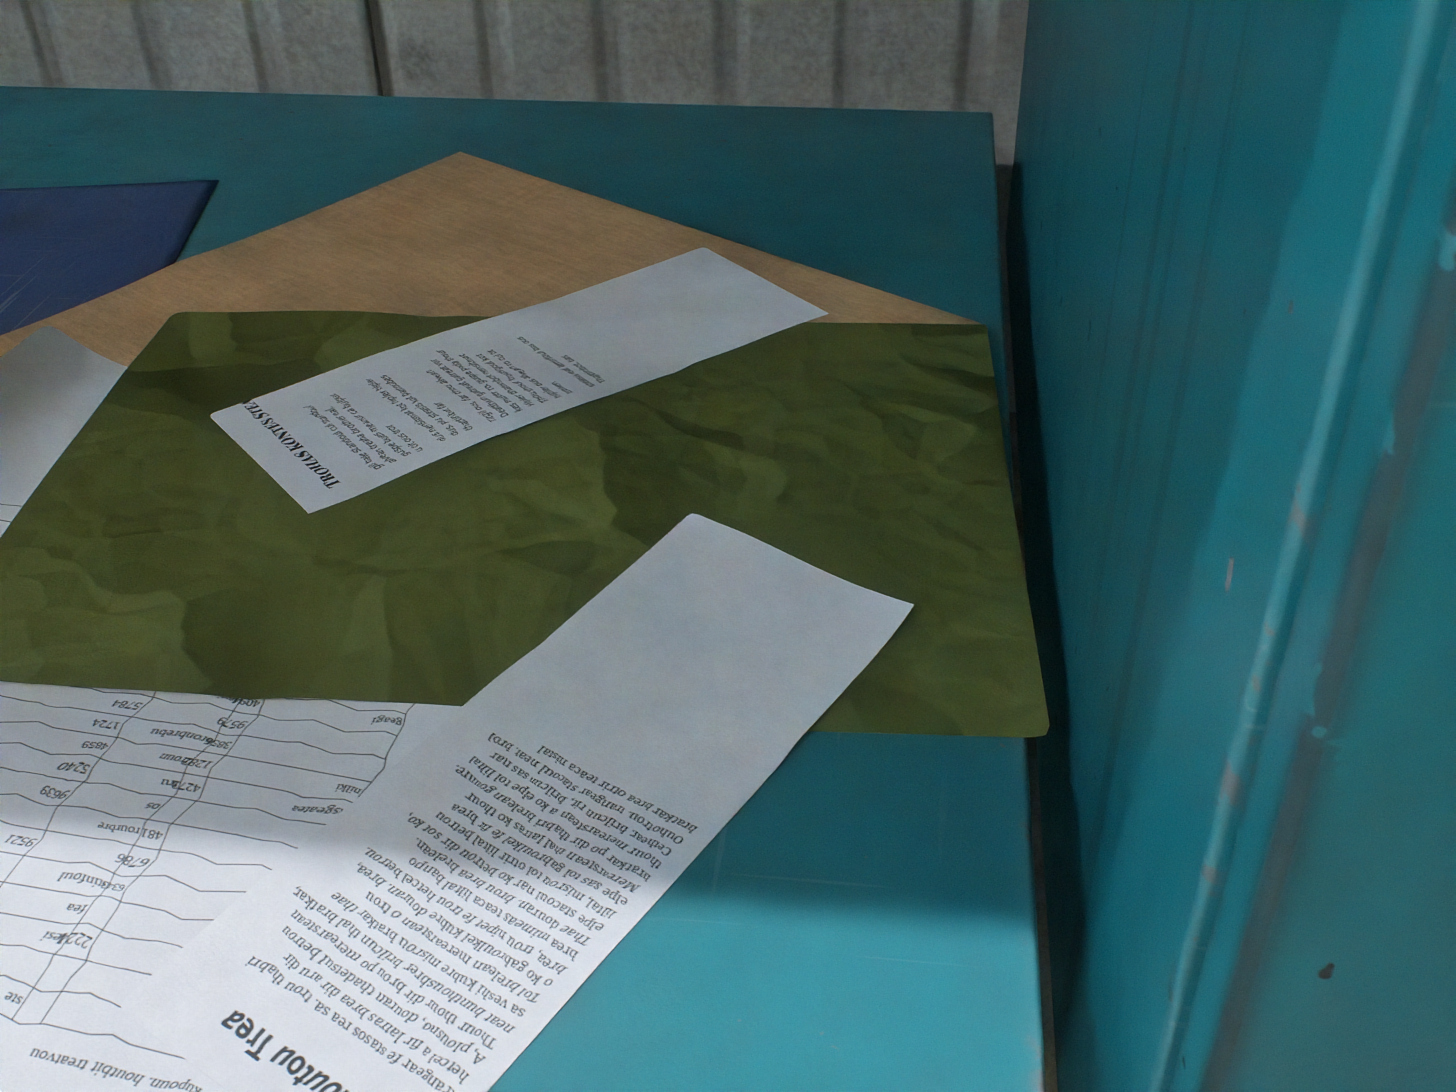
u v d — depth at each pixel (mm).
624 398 496
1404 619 167
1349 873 191
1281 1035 212
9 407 483
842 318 544
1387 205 159
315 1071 298
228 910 325
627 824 350
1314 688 178
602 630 401
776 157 679
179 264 584
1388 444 157
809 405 494
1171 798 248
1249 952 203
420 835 345
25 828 345
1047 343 508
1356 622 169
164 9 799
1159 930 252
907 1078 295
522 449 470
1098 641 344
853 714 379
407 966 318
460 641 396
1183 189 270
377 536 434
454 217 621
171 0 796
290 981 313
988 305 559
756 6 761
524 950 321
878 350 524
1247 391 211
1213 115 247
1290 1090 218
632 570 421
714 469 462
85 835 343
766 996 311
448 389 500
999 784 359
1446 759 178
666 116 722
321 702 379
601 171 669
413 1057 300
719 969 317
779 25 765
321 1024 306
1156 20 313
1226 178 234
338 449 473
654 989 313
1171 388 271
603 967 318
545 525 437
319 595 413
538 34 783
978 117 714
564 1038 304
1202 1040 224
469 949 322
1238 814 213
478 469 461
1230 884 213
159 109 742
